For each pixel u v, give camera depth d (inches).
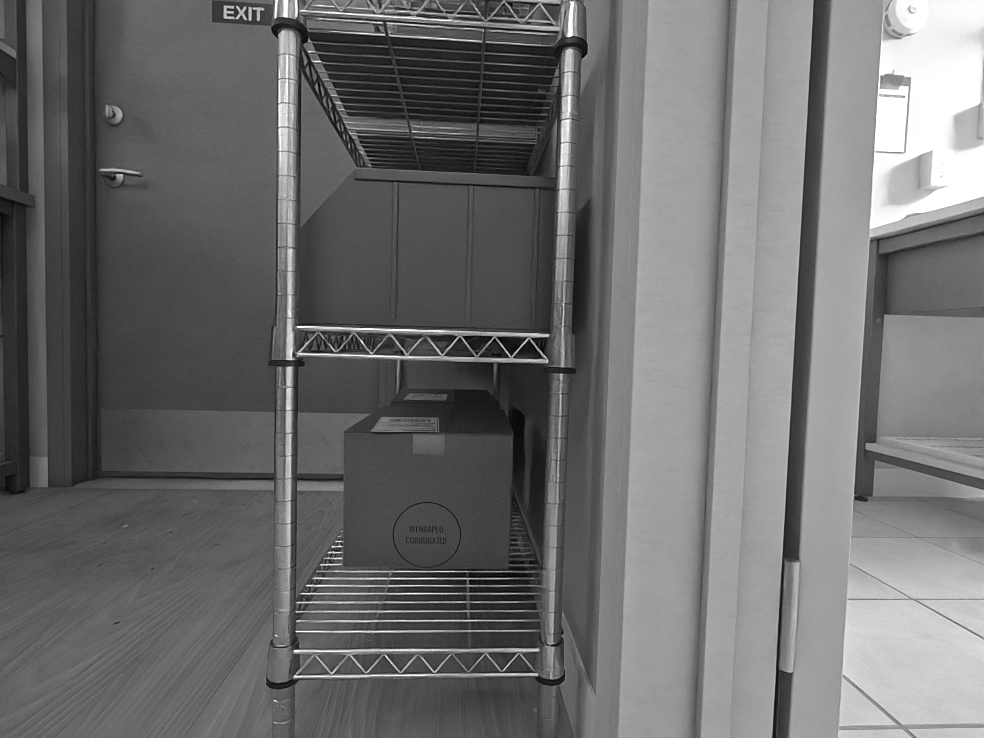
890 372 68.12
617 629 17.81
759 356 17.16
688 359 17.02
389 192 23.42
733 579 16.99
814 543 17.61
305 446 67.33
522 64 26.14
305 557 43.94
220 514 54.10
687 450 17.17
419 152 38.29
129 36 63.62
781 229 16.99
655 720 17.57
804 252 17.96
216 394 66.37
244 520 52.51
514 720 25.44
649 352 16.93
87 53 62.32
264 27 64.52
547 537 22.67
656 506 17.20
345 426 67.52
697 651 17.54
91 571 40.20
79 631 32.02
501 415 38.14
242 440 66.81
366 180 23.34
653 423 17.05
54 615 33.76
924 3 64.10
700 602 17.46
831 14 16.83
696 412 17.12
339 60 26.30
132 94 63.97
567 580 28.06
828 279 17.19
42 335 61.43
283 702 22.17
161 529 49.41
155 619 33.62
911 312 60.97
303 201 65.84
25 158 58.48
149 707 25.62
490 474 29.97
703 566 17.30
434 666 29.54
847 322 17.20
